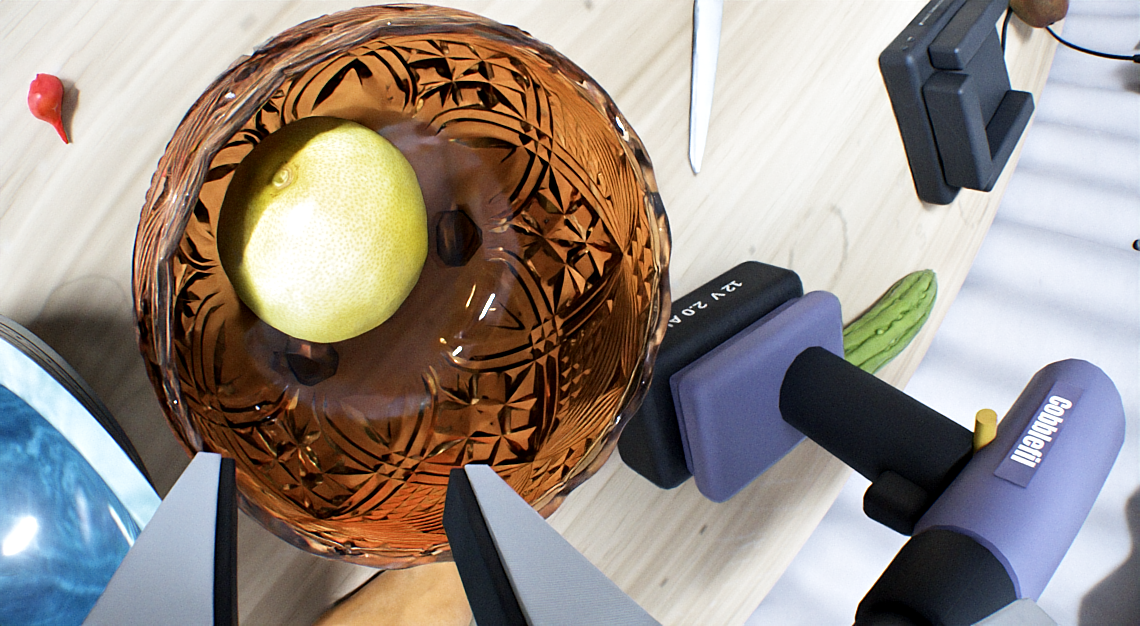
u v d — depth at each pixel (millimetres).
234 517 75
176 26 203
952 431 227
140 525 129
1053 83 592
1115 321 419
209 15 209
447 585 271
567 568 77
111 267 209
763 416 299
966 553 169
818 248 406
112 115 197
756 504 429
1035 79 569
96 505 187
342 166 162
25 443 183
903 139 432
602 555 365
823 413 275
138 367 221
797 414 291
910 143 426
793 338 300
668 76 320
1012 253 526
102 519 186
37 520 187
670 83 322
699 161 333
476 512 84
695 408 282
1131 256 428
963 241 515
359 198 162
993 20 389
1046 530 168
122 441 147
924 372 513
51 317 197
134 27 193
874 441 248
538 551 79
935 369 506
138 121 204
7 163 175
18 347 112
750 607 458
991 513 175
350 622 252
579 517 349
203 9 207
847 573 454
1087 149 523
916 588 167
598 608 71
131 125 202
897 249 456
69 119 187
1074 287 468
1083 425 192
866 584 439
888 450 241
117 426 154
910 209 457
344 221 160
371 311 181
